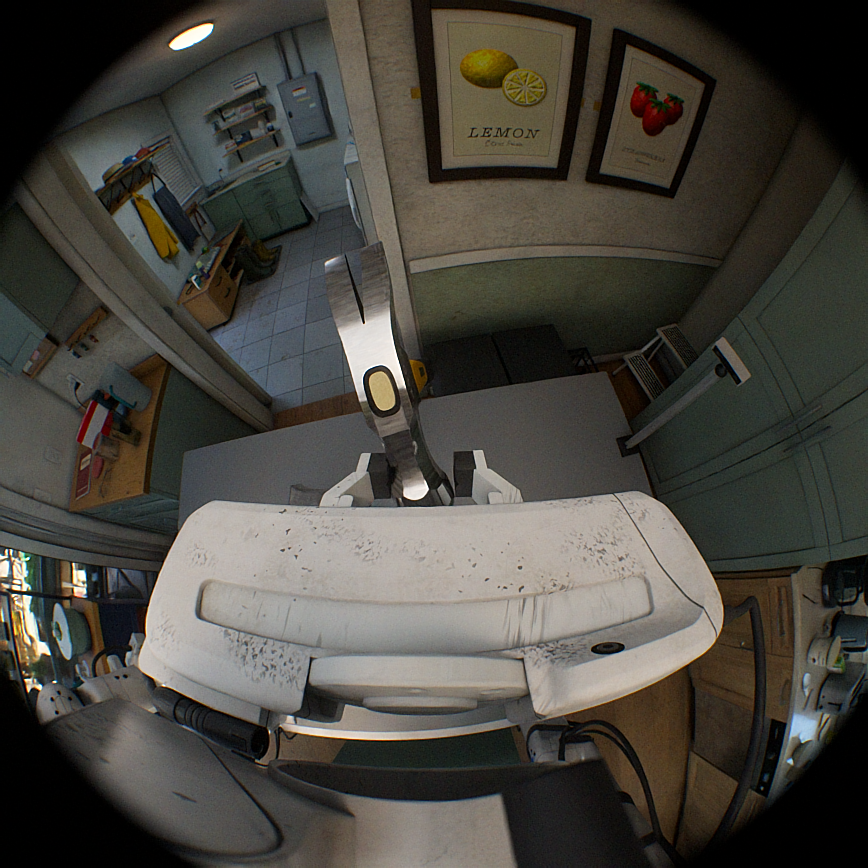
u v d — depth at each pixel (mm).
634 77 287
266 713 51
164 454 868
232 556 81
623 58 234
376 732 529
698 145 440
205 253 2002
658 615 61
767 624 544
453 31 236
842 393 303
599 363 1836
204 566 75
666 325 1533
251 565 79
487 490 131
